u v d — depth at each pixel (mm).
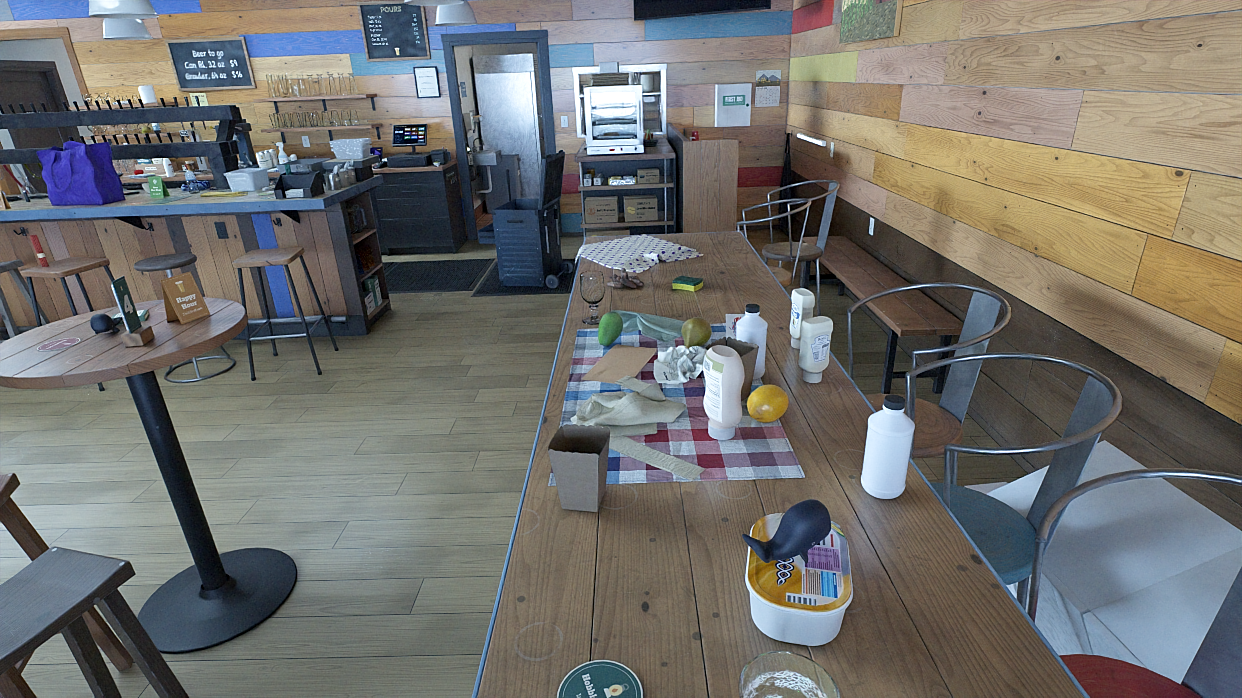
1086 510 1473
